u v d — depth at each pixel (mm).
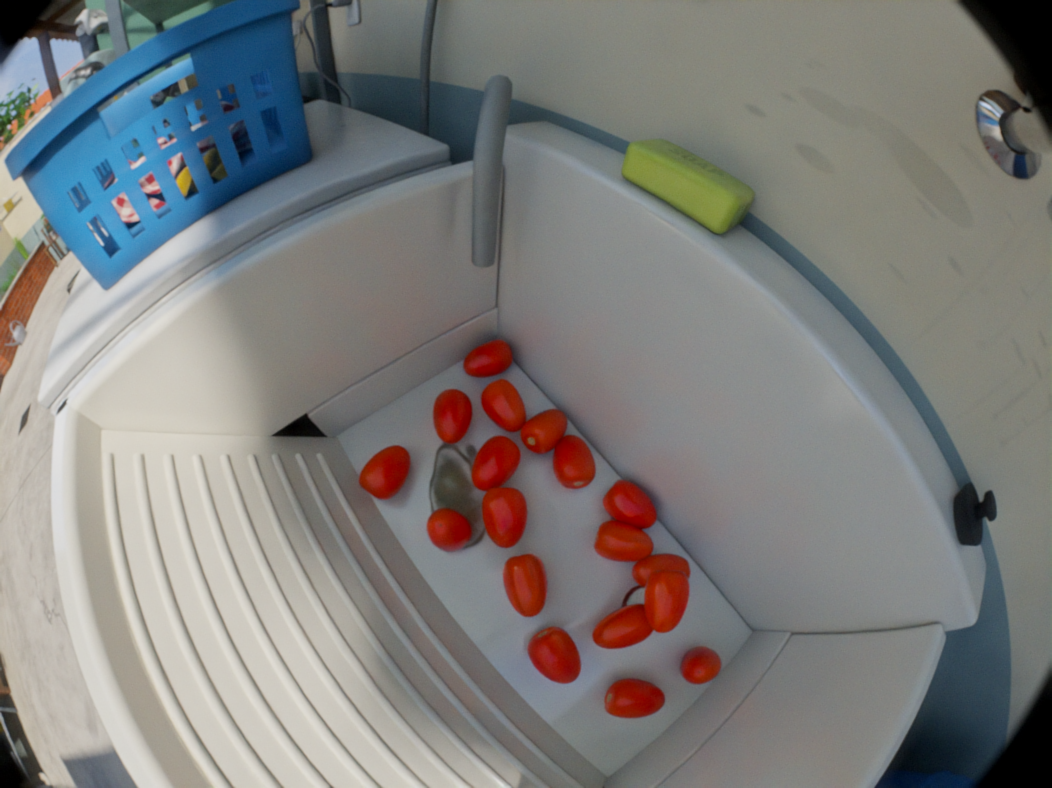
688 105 168
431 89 364
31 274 1319
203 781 56
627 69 179
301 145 273
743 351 193
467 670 277
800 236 165
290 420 338
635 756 239
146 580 130
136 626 101
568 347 364
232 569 193
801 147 126
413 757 167
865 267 133
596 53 185
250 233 246
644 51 157
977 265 55
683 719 253
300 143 270
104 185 201
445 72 321
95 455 140
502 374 476
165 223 216
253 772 86
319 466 356
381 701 194
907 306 116
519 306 399
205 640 138
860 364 138
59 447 108
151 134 137
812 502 188
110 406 159
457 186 260
